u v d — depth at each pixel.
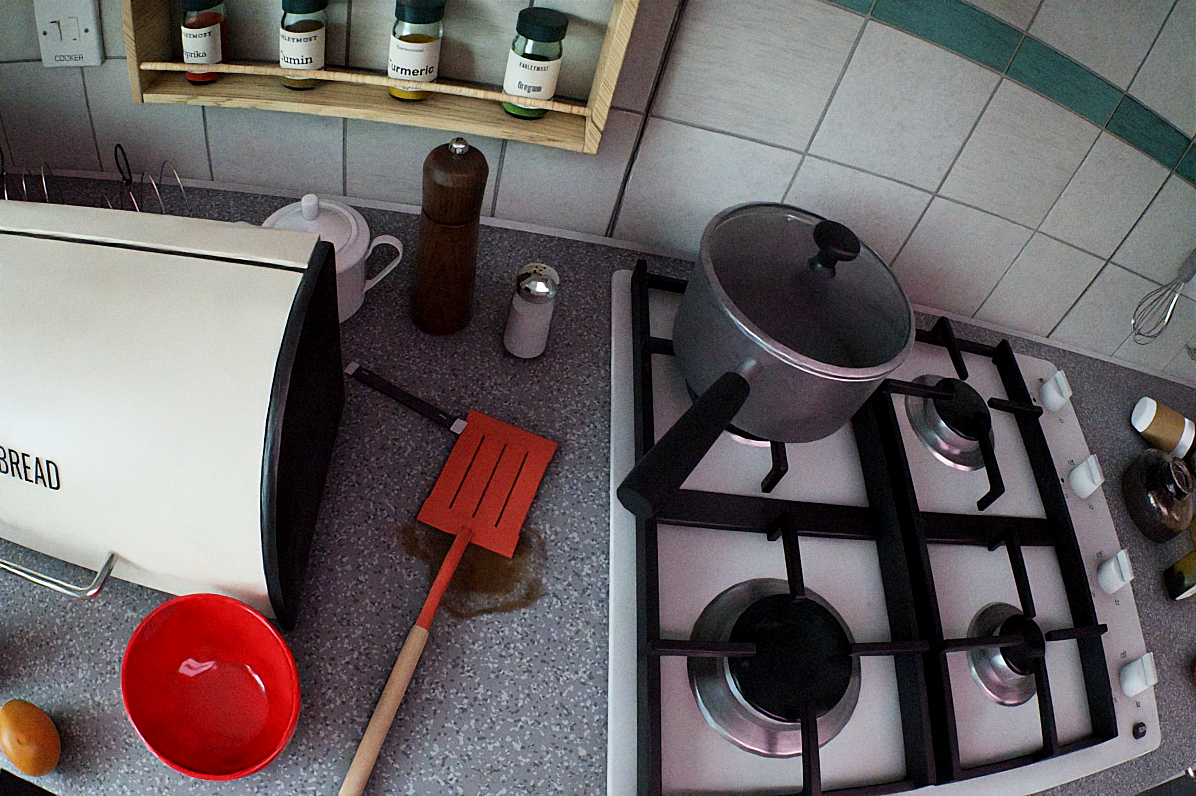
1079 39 0.494
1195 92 0.503
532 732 0.416
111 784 0.310
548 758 0.407
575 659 0.454
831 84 0.571
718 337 0.507
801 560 0.533
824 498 0.575
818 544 0.545
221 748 0.345
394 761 0.383
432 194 0.491
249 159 0.633
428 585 0.464
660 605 0.486
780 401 0.505
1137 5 0.450
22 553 0.381
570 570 0.495
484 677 0.433
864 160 0.631
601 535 0.518
